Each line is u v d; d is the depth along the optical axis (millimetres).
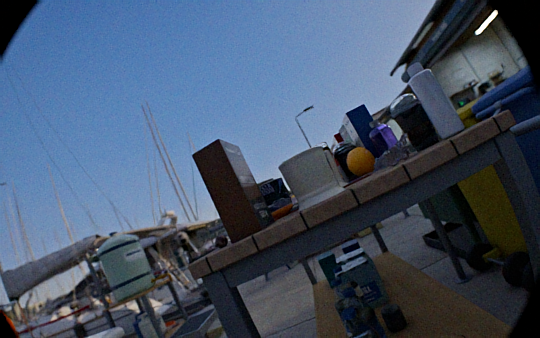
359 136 746
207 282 437
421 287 1060
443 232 1380
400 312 864
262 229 447
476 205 1304
